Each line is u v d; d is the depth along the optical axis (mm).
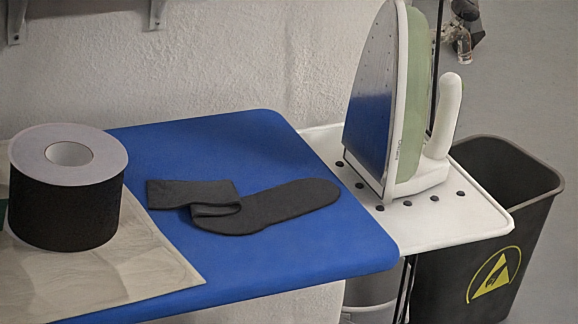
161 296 1634
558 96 4167
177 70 1989
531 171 3074
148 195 1800
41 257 1657
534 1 4735
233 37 2007
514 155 3099
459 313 2990
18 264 1639
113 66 1925
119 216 1752
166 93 2001
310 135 2058
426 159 1985
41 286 1611
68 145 1692
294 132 2001
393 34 1804
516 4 4689
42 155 1652
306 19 2055
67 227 1647
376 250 1785
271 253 1742
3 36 1813
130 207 1773
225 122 1994
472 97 4072
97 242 1684
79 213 1640
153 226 1746
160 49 1952
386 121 1857
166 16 1926
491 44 4394
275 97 2108
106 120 1973
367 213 1855
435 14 4516
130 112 1988
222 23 1983
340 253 1767
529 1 4728
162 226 1753
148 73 1964
